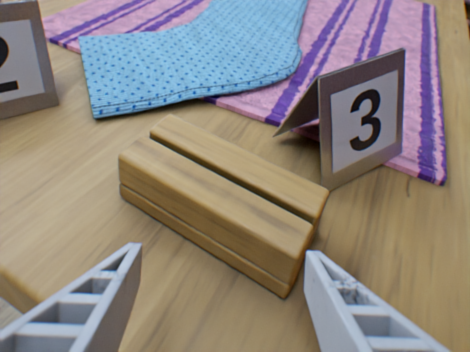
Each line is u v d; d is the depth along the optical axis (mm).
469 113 288
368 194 206
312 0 460
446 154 243
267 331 141
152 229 173
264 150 227
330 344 87
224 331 140
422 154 234
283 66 293
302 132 242
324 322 93
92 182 192
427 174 219
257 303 150
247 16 372
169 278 154
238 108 254
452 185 219
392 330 82
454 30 438
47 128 222
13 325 73
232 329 141
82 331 72
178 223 168
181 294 149
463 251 181
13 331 71
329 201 199
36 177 191
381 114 211
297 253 140
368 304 90
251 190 168
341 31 387
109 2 383
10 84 223
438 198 209
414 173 221
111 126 230
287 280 146
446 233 189
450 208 204
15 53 223
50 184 188
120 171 176
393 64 208
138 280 111
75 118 232
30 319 75
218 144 186
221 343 136
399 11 461
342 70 189
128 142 220
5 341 69
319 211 158
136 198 178
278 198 162
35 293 144
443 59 366
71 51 300
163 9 384
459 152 246
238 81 267
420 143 243
